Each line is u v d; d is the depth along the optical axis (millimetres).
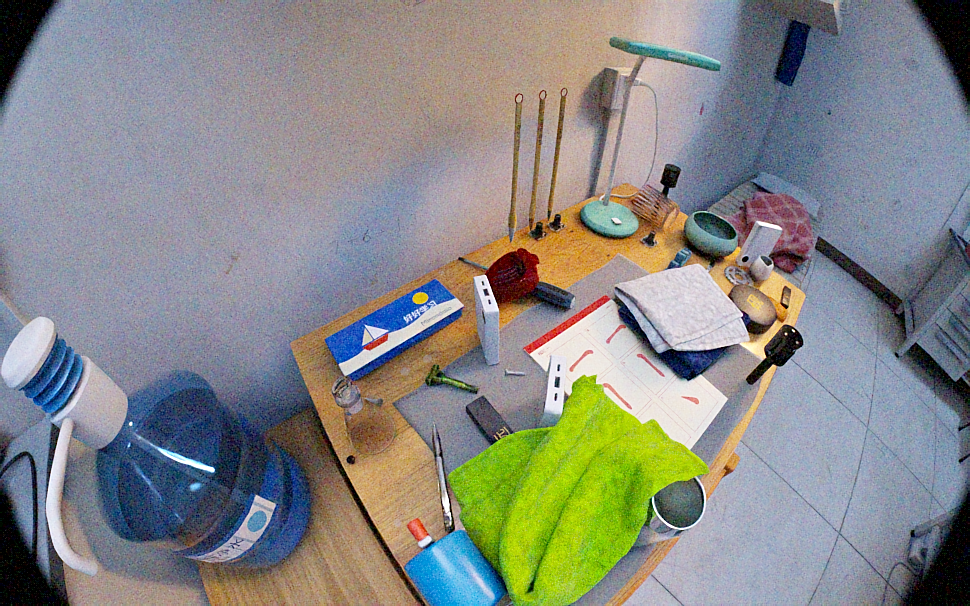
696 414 404
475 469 345
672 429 392
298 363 472
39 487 166
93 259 247
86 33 130
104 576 188
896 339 1251
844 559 602
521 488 270
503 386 451
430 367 474
